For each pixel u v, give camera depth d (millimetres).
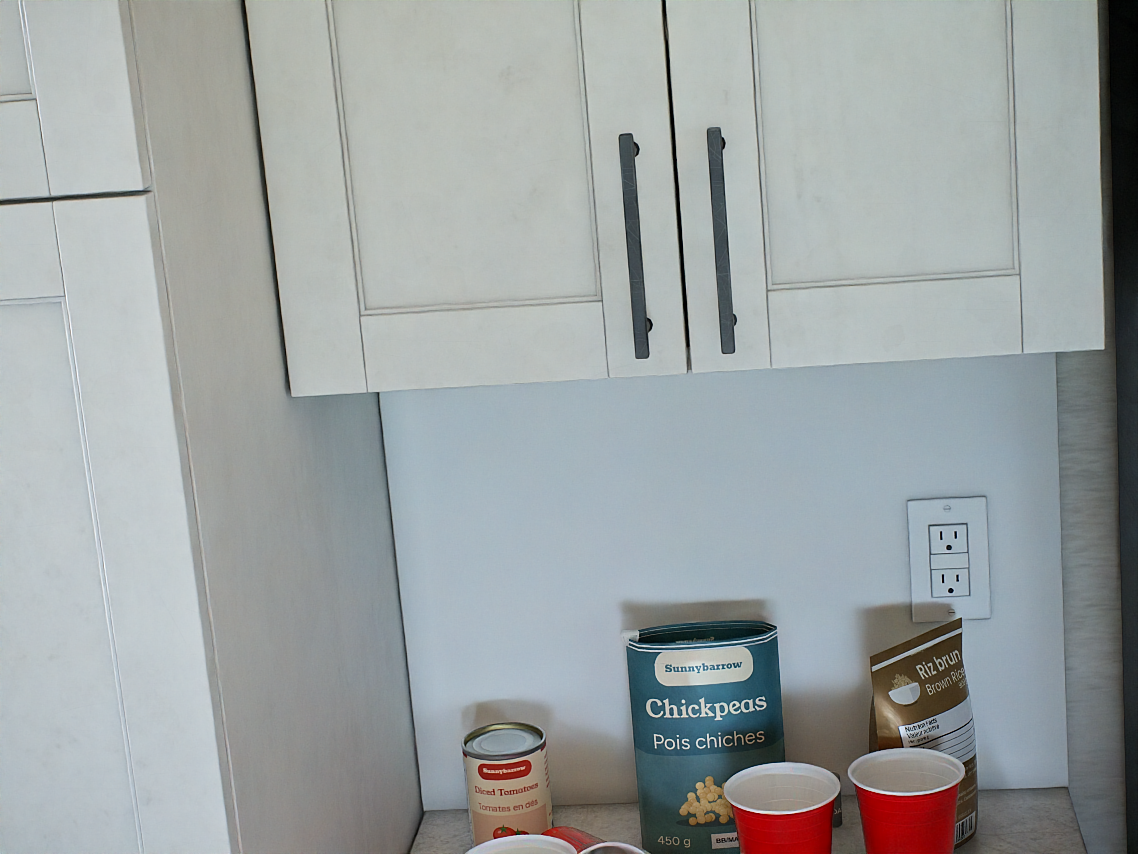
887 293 1583
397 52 1579
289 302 1626
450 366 1627
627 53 1557
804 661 2011
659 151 1572
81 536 1395
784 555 1988
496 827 1930
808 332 1596
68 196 1352
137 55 1326
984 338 1585
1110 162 1881
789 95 1562
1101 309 1572
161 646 1401
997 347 1586
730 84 1556
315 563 1709
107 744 1430
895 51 1547
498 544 2010
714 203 1536
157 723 1414
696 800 1924
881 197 1574
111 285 1343
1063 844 1908
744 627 1936
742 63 1551
